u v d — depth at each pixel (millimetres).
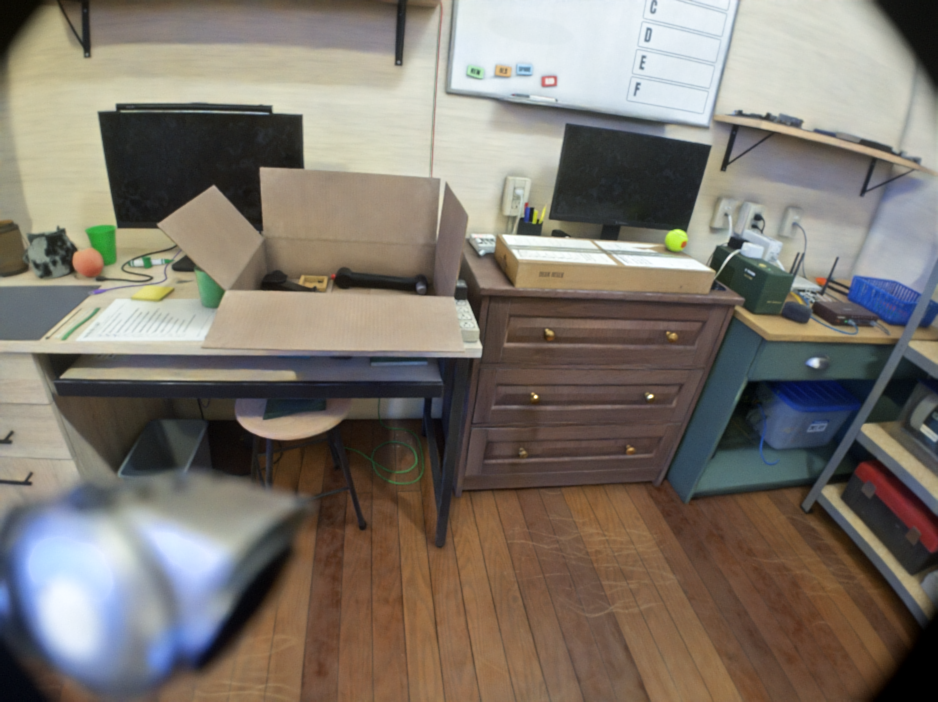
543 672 1136
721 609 1321
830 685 1094
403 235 1270
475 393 1420
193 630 134
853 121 1613
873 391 1438
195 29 1212
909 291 1696
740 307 1471
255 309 878
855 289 1686
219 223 1045
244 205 1280
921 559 1247
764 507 1710
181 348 956
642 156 1444
